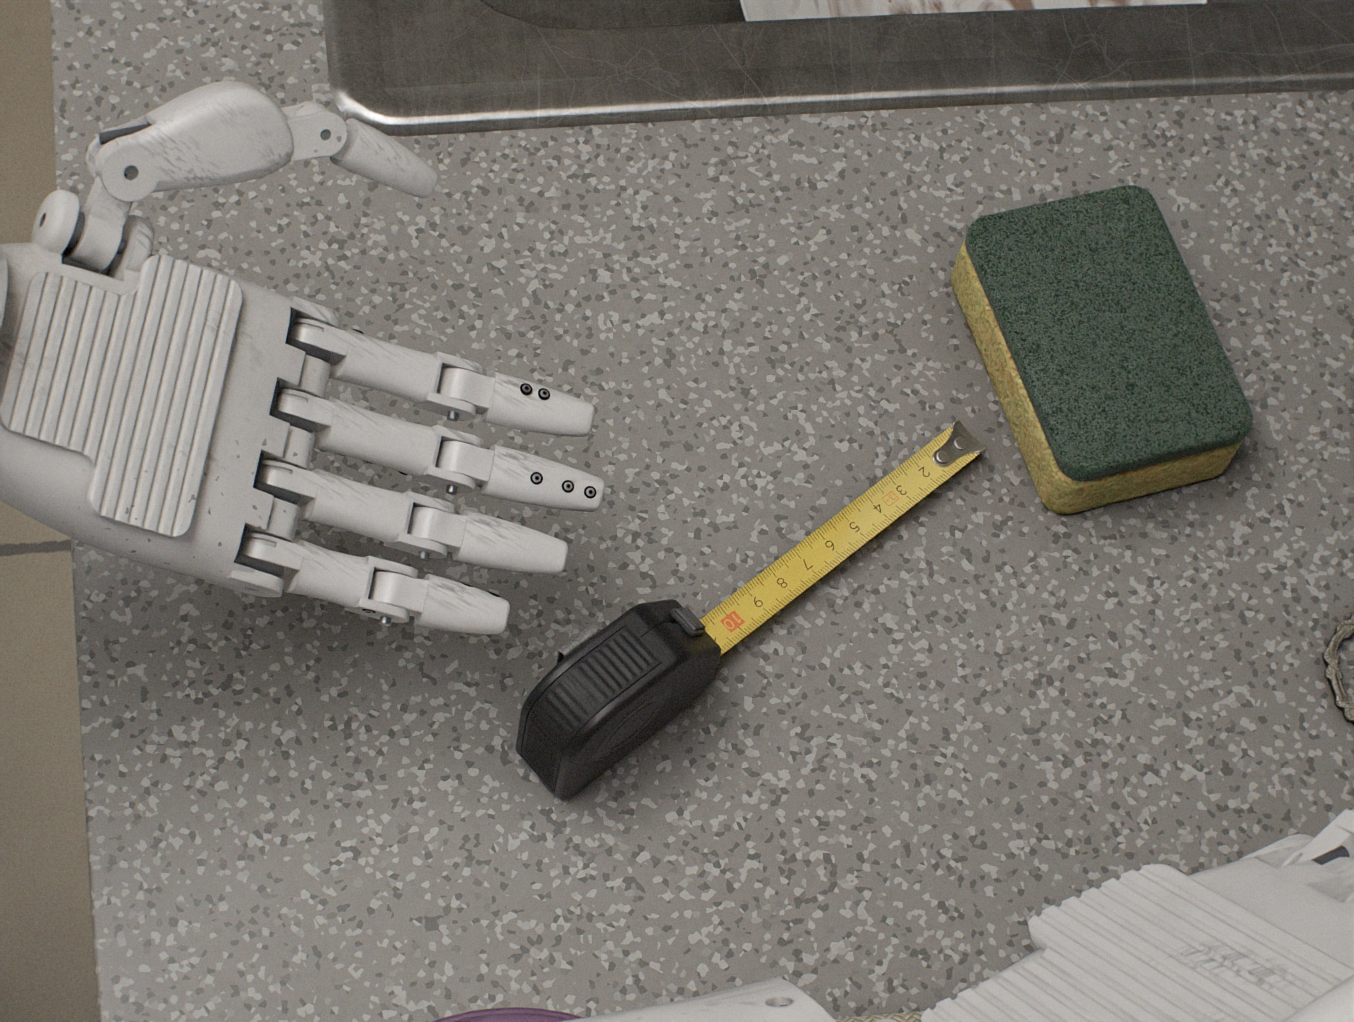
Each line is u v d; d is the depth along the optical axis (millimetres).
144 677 797
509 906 778
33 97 1949
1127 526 852
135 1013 753
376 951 769
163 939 764
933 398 865
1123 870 802
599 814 793
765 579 823
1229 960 431
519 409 749
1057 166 909
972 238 855
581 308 866
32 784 1725
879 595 833
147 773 784
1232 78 928
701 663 779
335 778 790
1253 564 851
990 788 809
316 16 905
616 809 795
